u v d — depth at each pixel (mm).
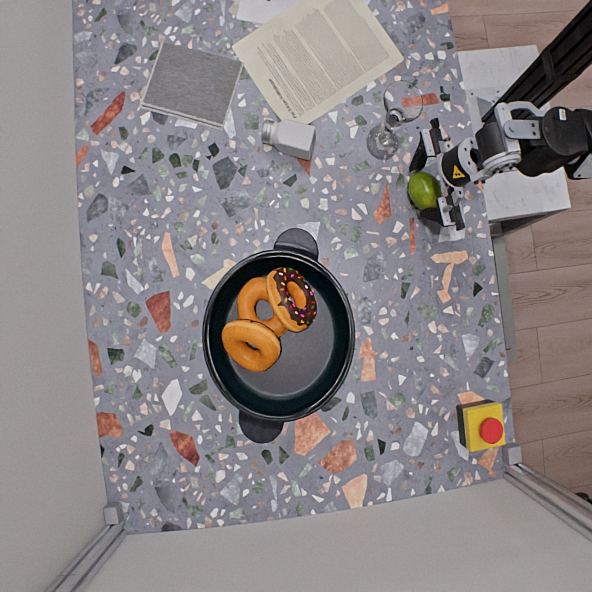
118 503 746
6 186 560
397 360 772
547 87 820
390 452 763
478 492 724
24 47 627
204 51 802
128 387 767
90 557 611
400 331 775
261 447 762
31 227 617
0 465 484
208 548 674
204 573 597
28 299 591
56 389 639
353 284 779
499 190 1089
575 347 1541
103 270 778
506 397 769
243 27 805
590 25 655
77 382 710
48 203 673
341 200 787
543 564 489
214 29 805
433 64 803
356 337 774
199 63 798
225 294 752
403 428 765
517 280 1554
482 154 575
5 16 583
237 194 787
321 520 727
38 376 594
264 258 726
